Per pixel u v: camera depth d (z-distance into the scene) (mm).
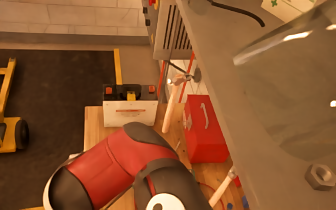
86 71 2536
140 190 328
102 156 408
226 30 593
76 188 400
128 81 2541
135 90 1095
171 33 1277
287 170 387
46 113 2175
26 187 1792
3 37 2609
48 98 2273
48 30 2627
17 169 1858
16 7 2417
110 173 403
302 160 402
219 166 1113
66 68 2522
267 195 358
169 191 304
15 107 2170
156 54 1357
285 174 383
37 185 1809
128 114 1108
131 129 412
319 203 363
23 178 1826
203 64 514
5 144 1837
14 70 2368
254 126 430
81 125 2151
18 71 2412
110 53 2746
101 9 2554
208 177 1074
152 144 378
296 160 401
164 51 1351
